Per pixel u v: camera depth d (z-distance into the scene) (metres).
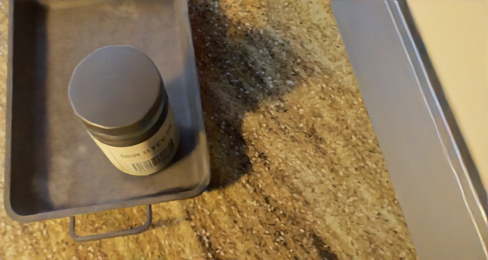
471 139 0.073
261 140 0.576
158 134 0.473
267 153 0.570
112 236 0.491
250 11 0.643
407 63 0.311
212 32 0.632
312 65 0.611
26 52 0.606
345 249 0.527
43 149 0.575
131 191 0.554
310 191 0.552
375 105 0.381
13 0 0.603
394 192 0.549
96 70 0.442
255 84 0.603
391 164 0.373
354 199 0.547
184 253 0.529
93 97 0.432
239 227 0.538
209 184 0.557
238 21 0.638
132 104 0.429
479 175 0.268
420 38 0.301
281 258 0.525
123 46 0.451
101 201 0.550
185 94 0.597
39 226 0.543
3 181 0.564
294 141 0.574
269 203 0.548
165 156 0.530
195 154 0.565
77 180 0.560
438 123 0.287
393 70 0.335
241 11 0.643
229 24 0.636
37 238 0.539
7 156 0.527
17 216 0.503
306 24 0.634
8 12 0.596
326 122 0.582
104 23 0.638
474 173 0.268
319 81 0.603
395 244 0.528
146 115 0.427
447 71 0.076
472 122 0.072
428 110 0.297
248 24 0.636
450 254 0.306
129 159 0.495
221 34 0.631
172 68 0.611
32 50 0.620
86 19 0.641
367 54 0.376
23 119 0.567
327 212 0.543
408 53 0.307
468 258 0.285
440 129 0.286
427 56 0.296
